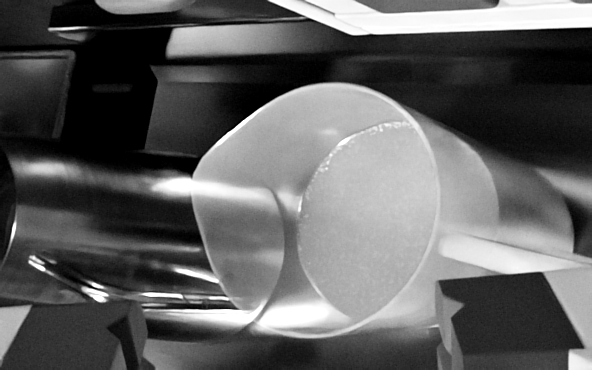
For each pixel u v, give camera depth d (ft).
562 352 0.251
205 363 2.062
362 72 1.900
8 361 0.268
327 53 1.865
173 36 1.918
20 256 1.563
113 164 1.755
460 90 1.773
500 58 1.675
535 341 0.255
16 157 1.604
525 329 0.261
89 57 2.746
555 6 0.730
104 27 1.955
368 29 0.895
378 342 1.791
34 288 1.613
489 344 0.256
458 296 0.283
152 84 3.120
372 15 0.842
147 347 2.185
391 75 1.861
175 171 1.859
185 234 1.788
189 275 1.806
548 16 0.758
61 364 0.265
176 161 1.905
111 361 0.264
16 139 1.663
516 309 0.272
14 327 0.287
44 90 2.798
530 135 1.666
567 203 1.601
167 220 1.764
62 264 1.542
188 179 1.861
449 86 1.790
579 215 1.584
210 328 1.949
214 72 2.170
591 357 0.244
